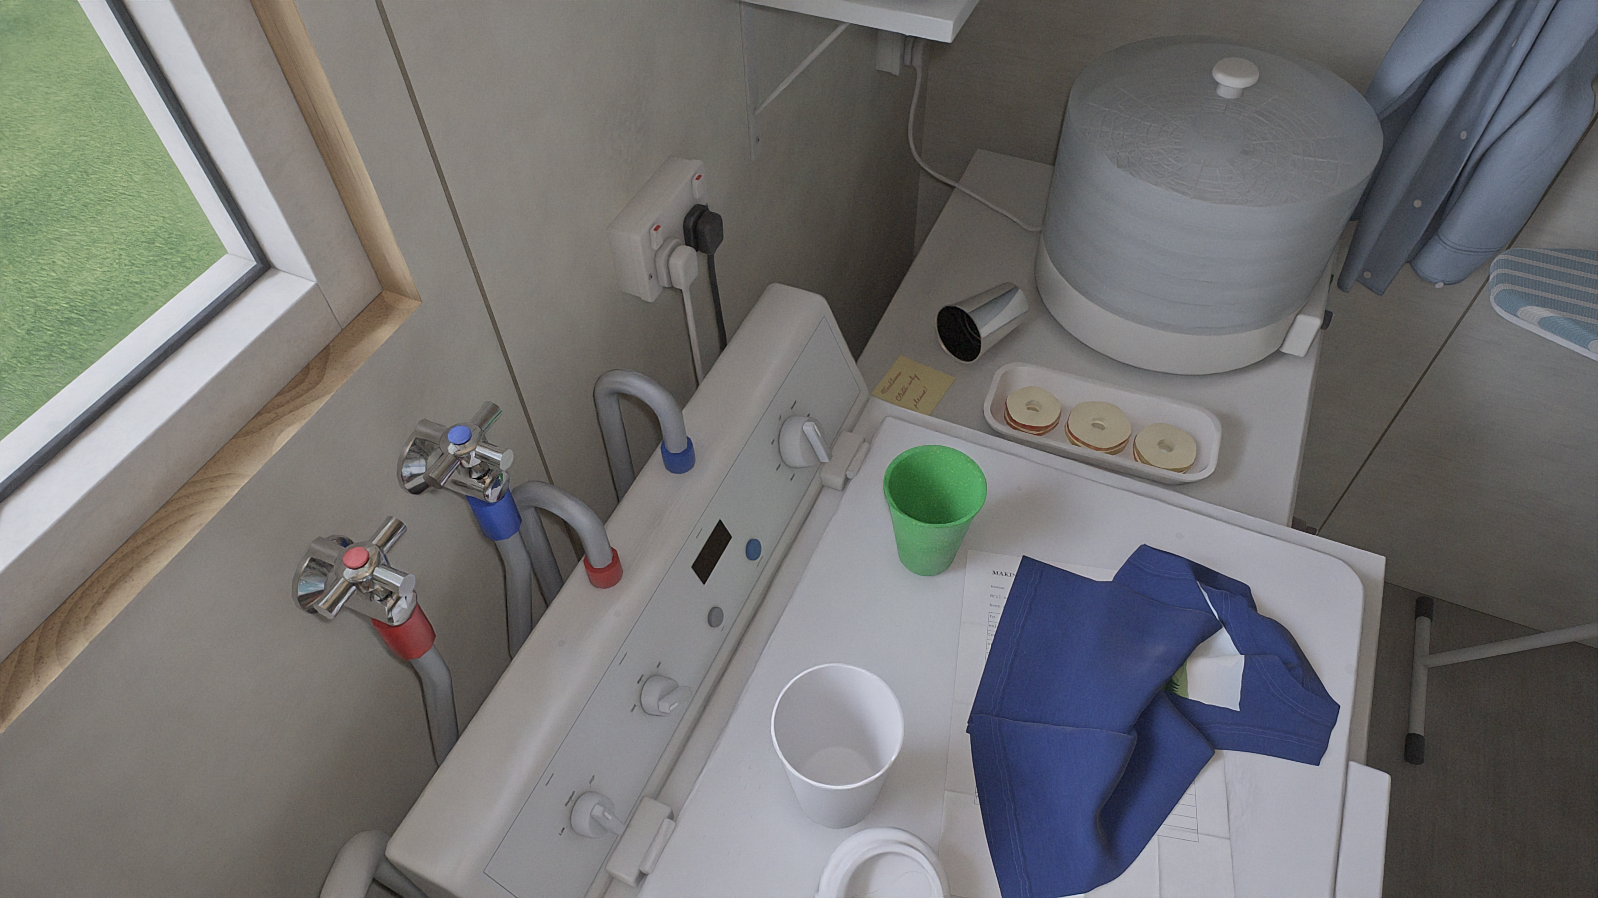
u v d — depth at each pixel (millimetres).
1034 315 1288
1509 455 1624
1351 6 1247
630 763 761
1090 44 1417
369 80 540
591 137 753
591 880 731
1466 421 1611
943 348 1247
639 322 917
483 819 659
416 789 808
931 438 988
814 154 1202
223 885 630
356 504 635
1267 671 808
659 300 941
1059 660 829
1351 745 805
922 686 823
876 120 1386
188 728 563
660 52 807
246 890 652
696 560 818
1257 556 894
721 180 985
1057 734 770
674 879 732
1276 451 1140
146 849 561
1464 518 1755
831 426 984
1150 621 845
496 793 670
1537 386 1516
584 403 868
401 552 694
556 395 821
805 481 949
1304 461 1810
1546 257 1218
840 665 705
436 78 586
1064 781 757
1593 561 1708
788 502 926
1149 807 753
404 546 695
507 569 747
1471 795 1686
